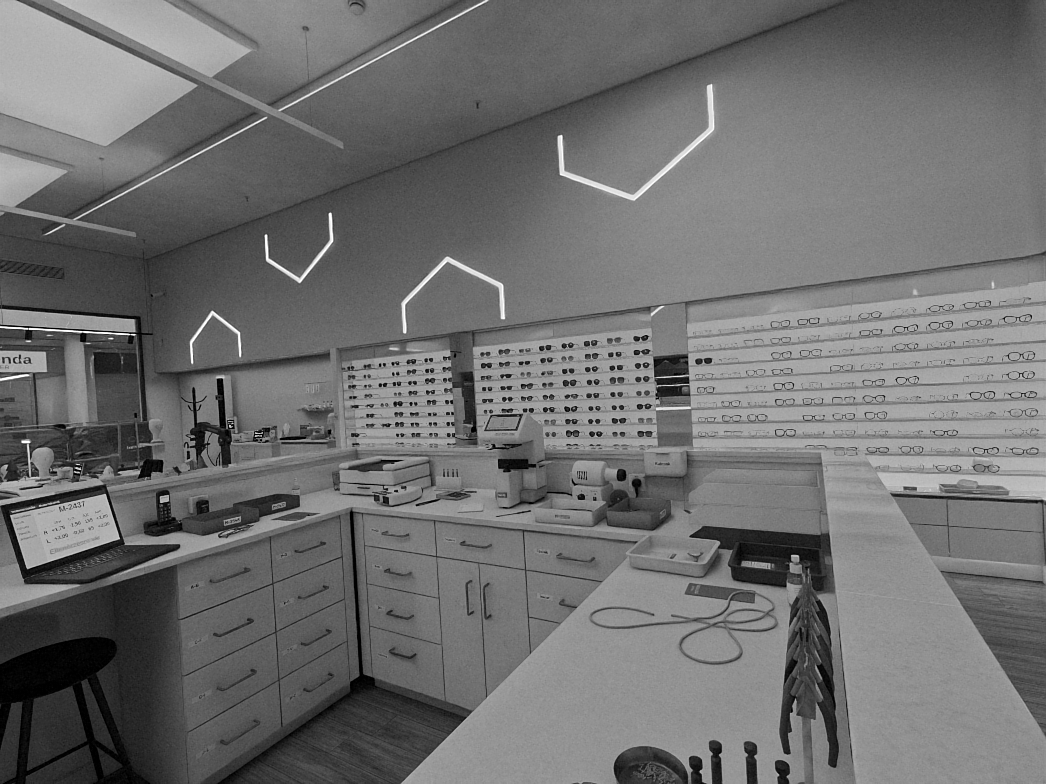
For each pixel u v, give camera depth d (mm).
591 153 4568
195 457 8858
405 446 2912
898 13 3424
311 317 6596
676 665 898
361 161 5548
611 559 1753
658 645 969
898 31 3428
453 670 2130
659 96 4245
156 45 3527
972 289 3318
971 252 3283
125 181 5703
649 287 4350
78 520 1743
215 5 3276
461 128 4976
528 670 909
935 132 3351
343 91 4269
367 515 2356
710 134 4055
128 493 2049
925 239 3399
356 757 1985
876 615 596
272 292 6989
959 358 3490
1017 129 3145
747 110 3913
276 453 7063
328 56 3824
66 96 4034
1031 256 3171
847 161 3602
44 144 4830
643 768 657
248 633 1947
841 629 569
